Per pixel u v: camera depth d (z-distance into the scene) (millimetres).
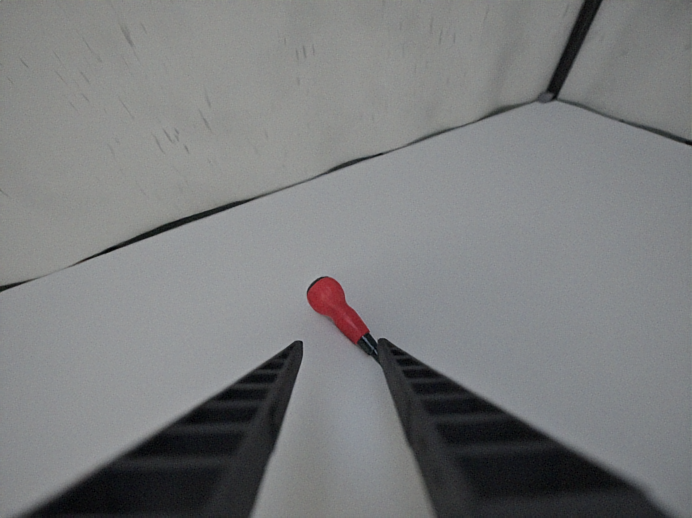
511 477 67
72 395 249
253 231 379
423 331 263
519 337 252
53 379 261
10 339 294
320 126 406
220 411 90
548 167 422
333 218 383
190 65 290
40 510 51
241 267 337
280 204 414
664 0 402
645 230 323
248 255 349
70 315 310
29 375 265
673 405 206
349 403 227
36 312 316
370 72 386
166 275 338
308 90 362
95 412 238
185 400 239
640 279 280
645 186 375
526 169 423
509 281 292
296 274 322
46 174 297
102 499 62
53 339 290
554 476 67
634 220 335
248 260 343
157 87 294
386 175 442
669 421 200
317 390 236
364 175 447
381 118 441
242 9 276
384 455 202
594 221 339
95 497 60
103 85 275
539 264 304
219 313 295
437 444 70
